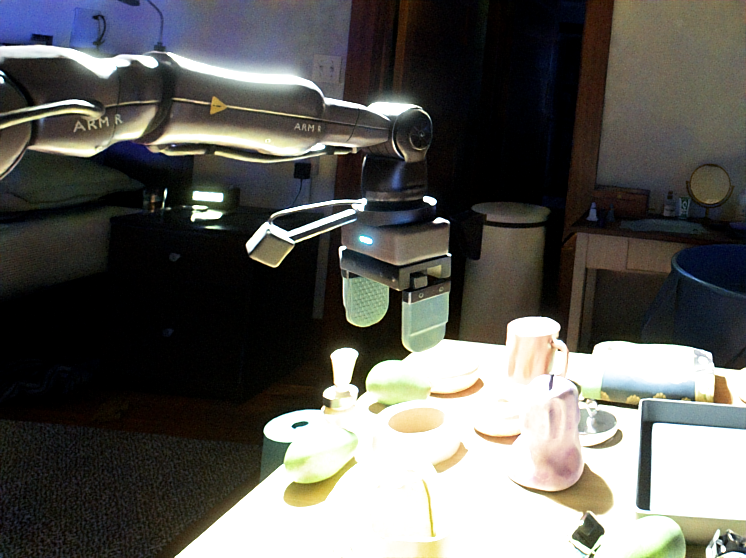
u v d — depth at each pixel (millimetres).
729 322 1514
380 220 547
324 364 2601
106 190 2324
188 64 391
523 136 4995
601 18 2595
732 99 2618
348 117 507
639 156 2624
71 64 330
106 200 2478
